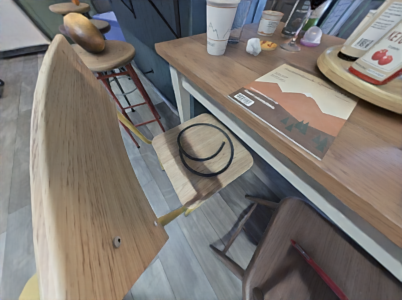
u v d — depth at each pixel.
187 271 0.603
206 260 0.628
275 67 0.318
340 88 0.264
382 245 0.188
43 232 0.055
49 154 0.080
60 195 0.069
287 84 0.265
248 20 0.653
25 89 1.364
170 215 0.239
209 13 0.276
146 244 0.113
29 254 0.616
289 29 0.435
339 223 0.229
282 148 0.194
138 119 1.170
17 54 1.756
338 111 0.219
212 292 0.567
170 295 0.557
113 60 0.477
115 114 0.295
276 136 0.191
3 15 1.465
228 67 0.309
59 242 0.055
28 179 0.821
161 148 0.494
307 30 0.460
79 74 0.202
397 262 0.183
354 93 0.230
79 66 0.213
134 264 0.084
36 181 0.067
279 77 0.281
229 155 0.487
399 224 0.126
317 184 0.224
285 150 0.191
